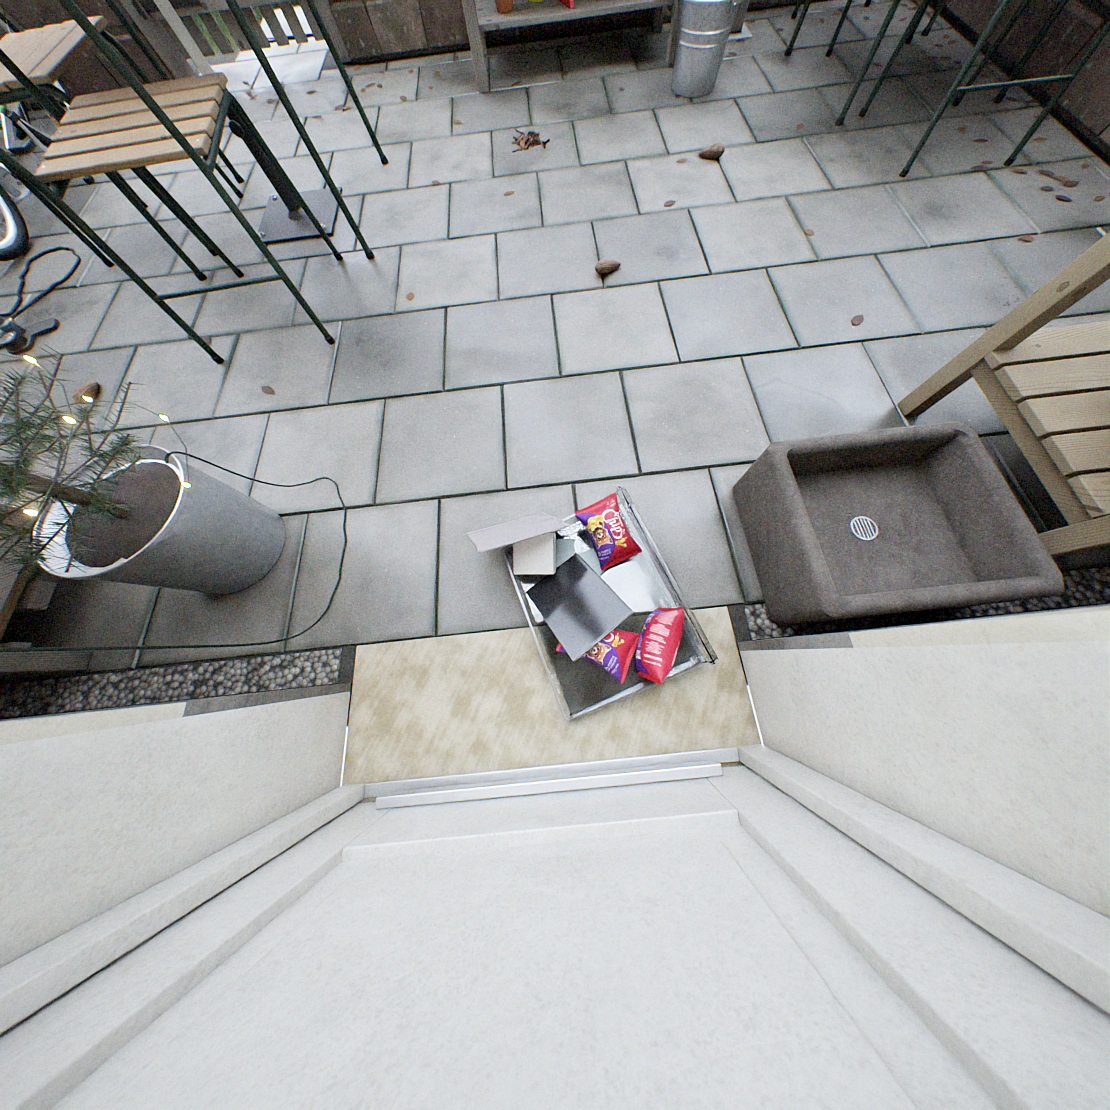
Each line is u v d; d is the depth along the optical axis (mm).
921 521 764
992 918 267
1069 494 668
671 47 1641
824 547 757
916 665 365
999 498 665
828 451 728
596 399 1039
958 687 326
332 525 944
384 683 797
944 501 758
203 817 475
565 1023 253
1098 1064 190
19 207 1592
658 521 895
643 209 1335
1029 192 1246
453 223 1371
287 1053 252
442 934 350
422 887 430
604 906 366
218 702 510
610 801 593
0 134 1456
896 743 399
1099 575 792
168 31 1798
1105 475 642
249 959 353
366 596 870
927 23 1708
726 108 1546
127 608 894
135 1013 286
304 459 1023
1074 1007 219
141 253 1419
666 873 408
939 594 606
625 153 1470
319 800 651
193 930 376
